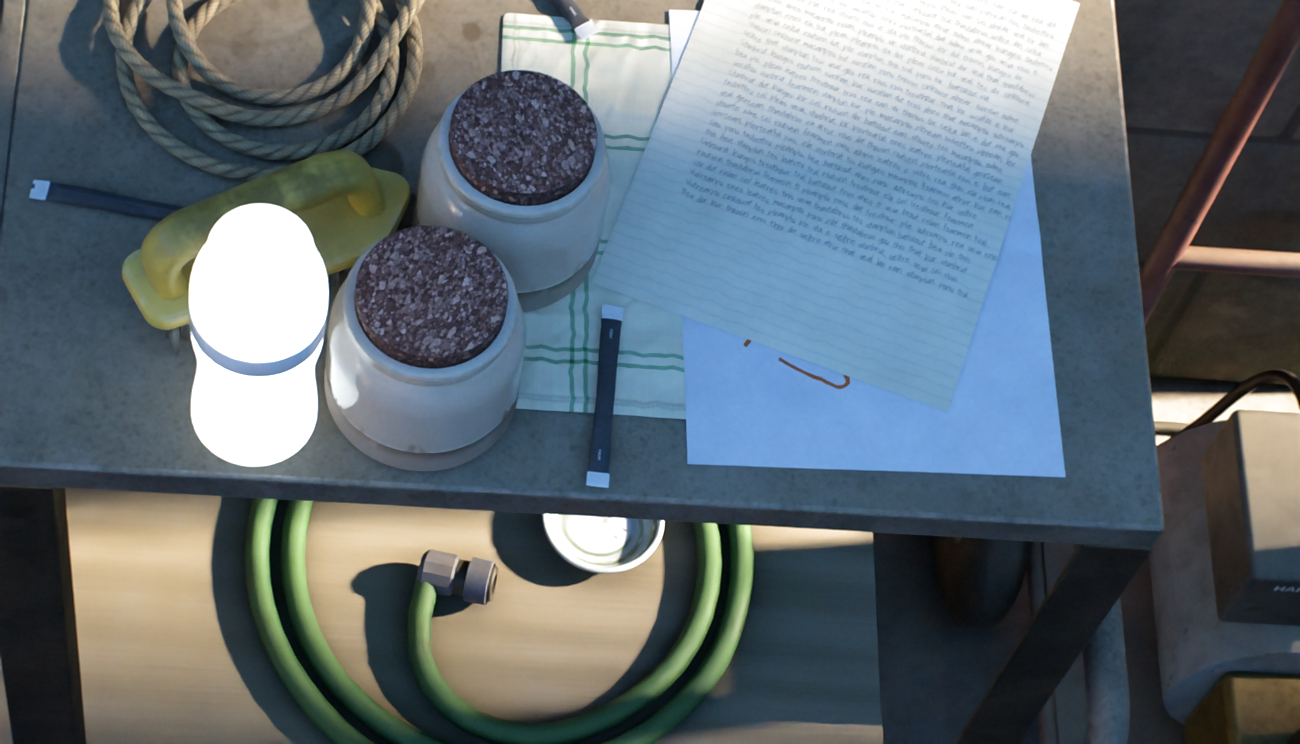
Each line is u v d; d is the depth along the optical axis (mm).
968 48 1722
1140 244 2435
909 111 1693
